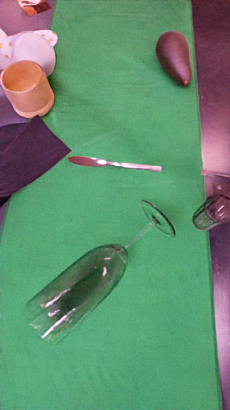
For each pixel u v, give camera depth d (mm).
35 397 280
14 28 517
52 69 433
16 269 333
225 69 457
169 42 400
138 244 341
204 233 344
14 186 368
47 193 373
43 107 411
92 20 517
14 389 284
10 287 325
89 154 397
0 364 293
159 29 500
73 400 278
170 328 302
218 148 395
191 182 373
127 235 346
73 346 298
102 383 283
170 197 365
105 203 365
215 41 485
